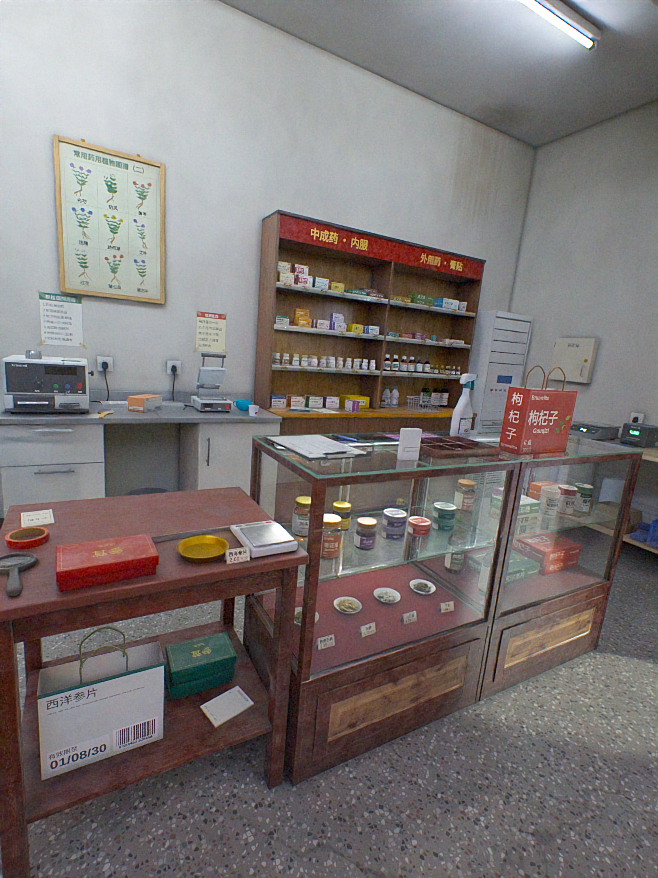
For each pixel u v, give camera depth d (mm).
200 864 1114
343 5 2569
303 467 1193
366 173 3300
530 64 2939
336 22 2704
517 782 1400
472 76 3106
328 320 3400
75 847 1130
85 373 2263
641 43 2686
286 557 1140
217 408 2699
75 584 924
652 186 3250
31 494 2198
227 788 1305
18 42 2245
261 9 2652
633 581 2818
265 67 2813
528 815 1302
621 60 2841
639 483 3375
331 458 1301
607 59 2841
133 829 1180
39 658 1405
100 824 1186
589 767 1475
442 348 4016
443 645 1530
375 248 3169
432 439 1646
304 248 3072
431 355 3972
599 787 1408
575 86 3130
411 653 1457
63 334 2602
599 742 1577
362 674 1366
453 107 3500
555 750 1528
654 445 3134
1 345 2475
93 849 1129
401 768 1412
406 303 3404
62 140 2390
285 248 3114
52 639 1864
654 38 2640
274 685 1242
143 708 1157
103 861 1105
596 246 3604
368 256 3158
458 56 2915
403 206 3513
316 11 2631
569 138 3777
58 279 2534
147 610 1015
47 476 2214
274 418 2720
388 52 2930
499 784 1388
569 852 1214
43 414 2220
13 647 890
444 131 3543
